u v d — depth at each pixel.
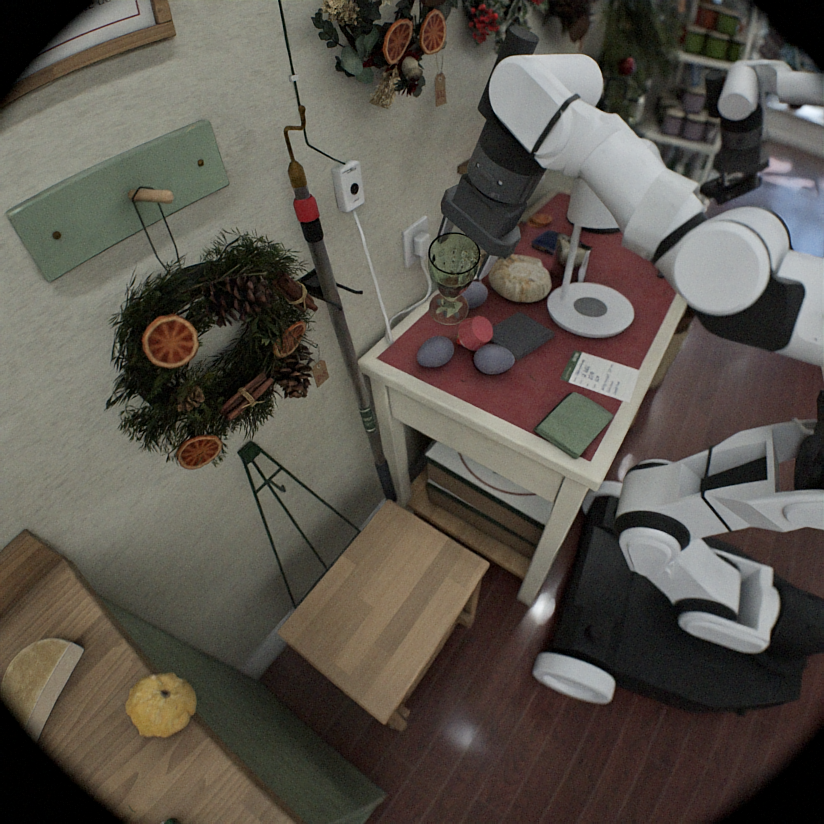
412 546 0.947
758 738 0.992
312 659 0.805
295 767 0.621
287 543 1.042
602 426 0.766
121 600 0.679
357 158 0.717
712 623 0.927
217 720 0.543
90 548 0.595
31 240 0.381
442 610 0.858
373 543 0.955
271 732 0.720
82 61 0.345
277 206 0.631
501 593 1.313
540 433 0.776
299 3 0.507
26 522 0.498
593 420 0.770
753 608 0.950
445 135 0.883
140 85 0.412
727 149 0.887
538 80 0.388
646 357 0.898
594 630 1.005
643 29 1.273
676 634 1.053
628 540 0.837
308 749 0.821
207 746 0.405
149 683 0.391
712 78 0.776
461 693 1.141
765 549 1.343
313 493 0.948
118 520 0.620
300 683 1.168
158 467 0.646
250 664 1.117
